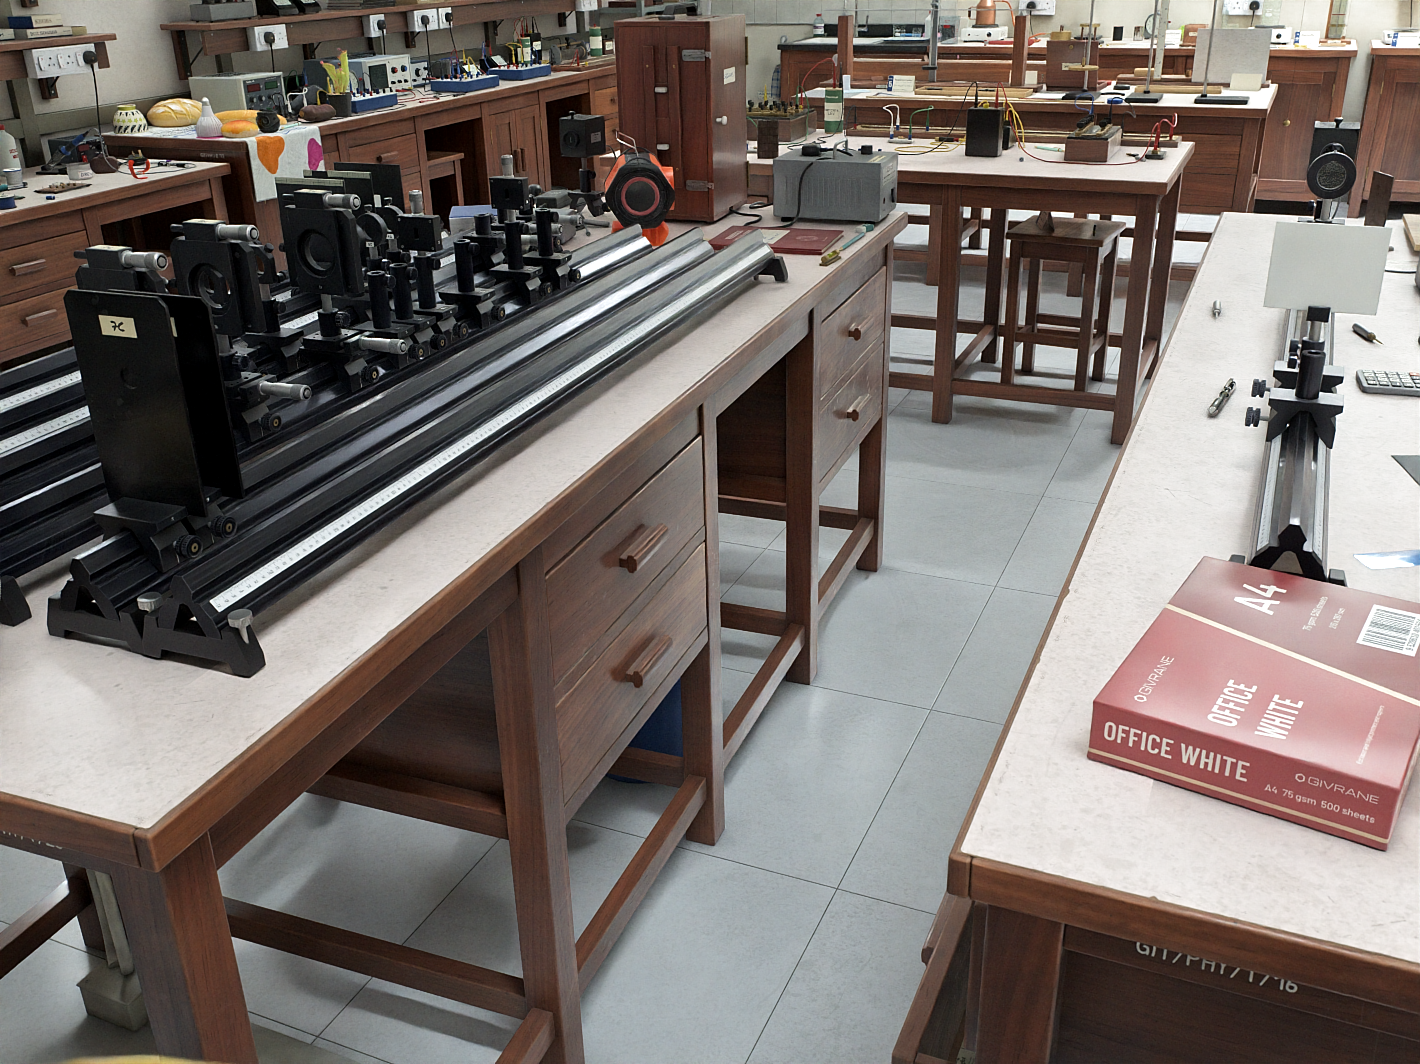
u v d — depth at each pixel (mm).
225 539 1311
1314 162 2040
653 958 2067
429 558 1368
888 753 2566
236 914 1968
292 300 2019
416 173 5463
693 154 2847
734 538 3492
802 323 2427
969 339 5123
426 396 1648
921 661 2884
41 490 1328
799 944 2088
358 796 1754
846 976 2022
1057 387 4568
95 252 1356
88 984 1960
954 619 3056
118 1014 1947
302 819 2416
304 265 1685
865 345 2882
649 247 2486
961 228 4026
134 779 1017
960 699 2739
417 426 1605
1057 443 4075
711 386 1929
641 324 1927
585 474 1573
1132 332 3903
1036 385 4593
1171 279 5487
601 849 2317
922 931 2109
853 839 2326
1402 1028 853
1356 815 905
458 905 2191
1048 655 1157
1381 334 2021
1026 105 5418
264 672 1162
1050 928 932
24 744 1066
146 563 1231
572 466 1596
